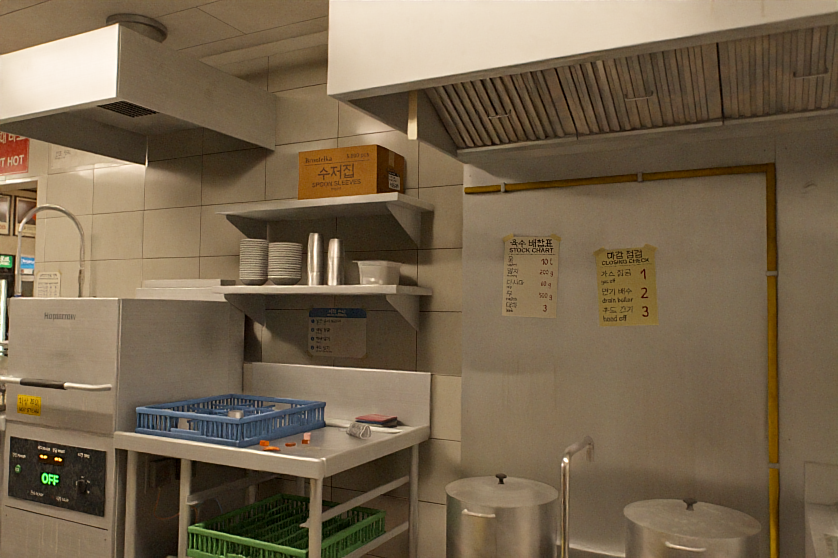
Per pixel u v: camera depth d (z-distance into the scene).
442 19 1.672
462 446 2.598
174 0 2.693
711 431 2.198
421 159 2.752
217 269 3.237
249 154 3.177
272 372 3.031
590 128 2.284
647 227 2.320
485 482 2.183
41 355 2.645
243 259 2.889
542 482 2.448
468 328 2.609
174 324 2.696
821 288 2.075
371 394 2.789
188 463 2.310
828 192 2.078
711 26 1.384
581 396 2.397
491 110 2.294
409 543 2.619
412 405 2.699
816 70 1.865
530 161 2.525
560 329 2.443
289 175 3.062
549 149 2.397
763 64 1.899
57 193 3.820
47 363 2.626
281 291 2.671
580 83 2.097
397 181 2.699
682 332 2.253
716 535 1.743
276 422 2.405
